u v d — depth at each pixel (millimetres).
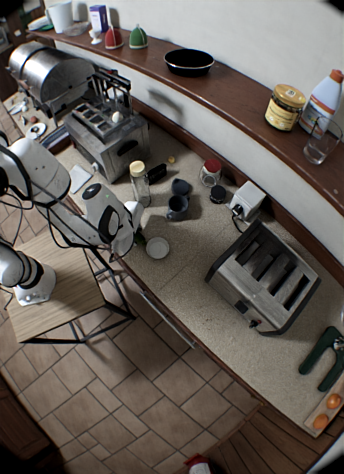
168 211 959
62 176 507
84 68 1031
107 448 1264
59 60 898
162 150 1160
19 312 860
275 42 477
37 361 1521
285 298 687
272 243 758
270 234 770
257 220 787
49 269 912
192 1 521
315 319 849
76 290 912
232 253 742
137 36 655
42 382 1453
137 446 1290
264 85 623
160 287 903
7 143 454
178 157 1143
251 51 557
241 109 561
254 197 921
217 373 1549
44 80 908
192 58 656
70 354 1569
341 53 359
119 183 1080
